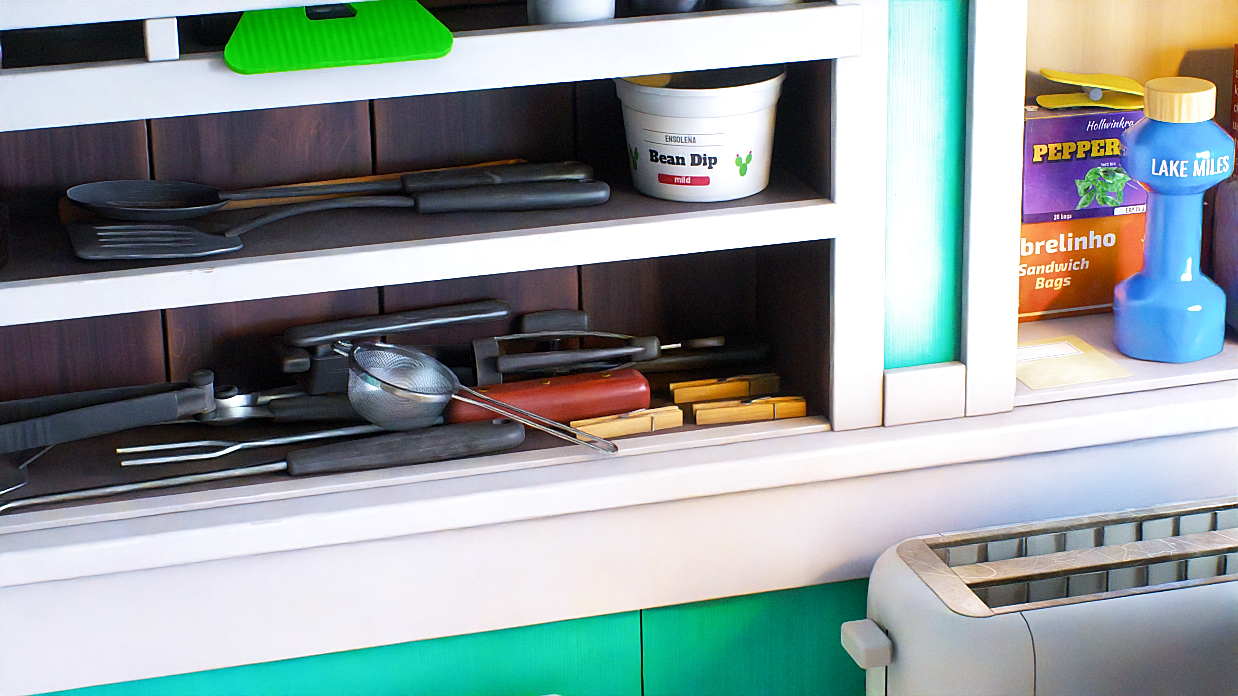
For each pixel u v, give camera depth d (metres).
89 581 1.622
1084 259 1.905
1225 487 1.825
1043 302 1.907
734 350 1.822
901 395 1.741
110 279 1.576
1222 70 1.966
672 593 1.734
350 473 1.677
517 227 1.659
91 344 1.743
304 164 1.746
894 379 1.736
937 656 1.622
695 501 1.717
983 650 1.608
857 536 1.758
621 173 1.767
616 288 1.833
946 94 1.697
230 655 1.662
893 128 1.694
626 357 1.783
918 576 1.675
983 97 1.691
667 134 1.684
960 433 1.736
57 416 1.663
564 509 1.674
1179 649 1.635
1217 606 1.642
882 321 1.724
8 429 1.654
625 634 1.754
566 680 1.753
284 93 1.568
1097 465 1.791
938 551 1.723
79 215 1.676
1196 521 1.768
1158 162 1.782
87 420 1.671
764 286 1.841
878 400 1.741
